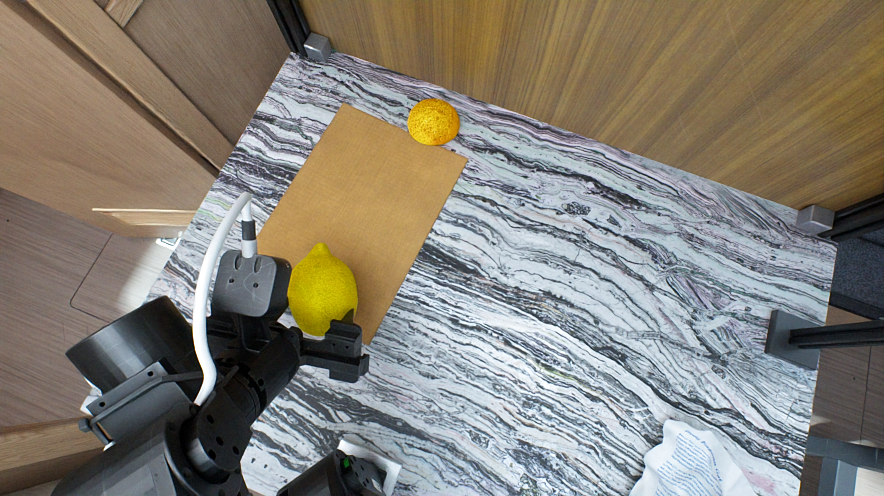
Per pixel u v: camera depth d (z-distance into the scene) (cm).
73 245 149.1
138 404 25.1
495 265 58.3
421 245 58.6
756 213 60.5
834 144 47.9
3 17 54.1
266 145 63.0
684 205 60.8
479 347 55.4
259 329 34.1
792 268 58.4
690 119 52.6
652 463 51.5
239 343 33.9
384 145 62.6
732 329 56.1
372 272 57.5
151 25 69.4
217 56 85.0
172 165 93.9
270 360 33.9
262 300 31.8
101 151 88.2
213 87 86.9
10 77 65.6
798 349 54.3
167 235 145.9
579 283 57.7
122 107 72.8
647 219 60.2
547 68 53.8
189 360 27.8
